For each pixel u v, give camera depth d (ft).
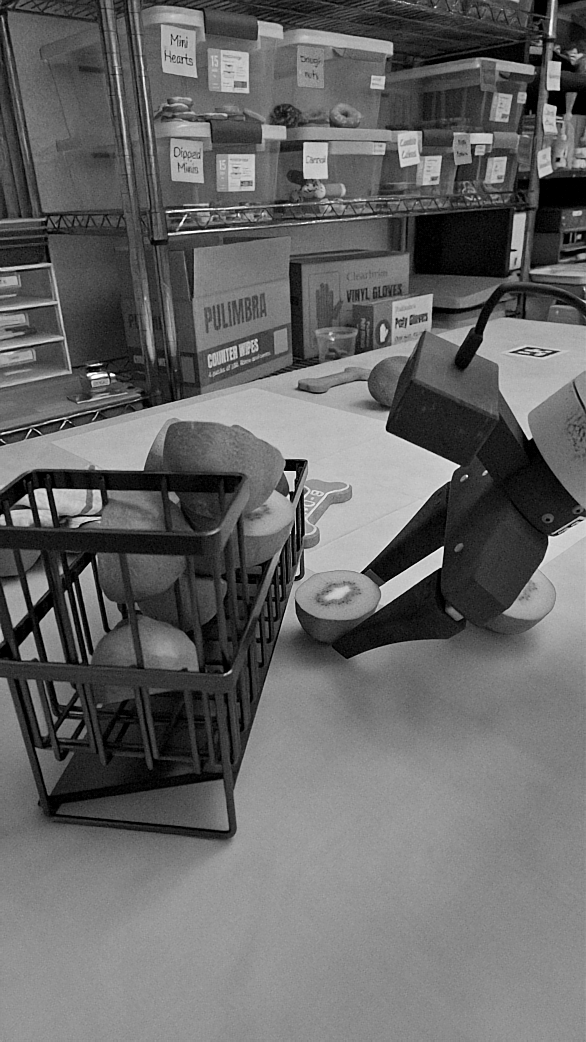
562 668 1.415
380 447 2.659
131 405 3.783
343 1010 0.842
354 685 1.392
